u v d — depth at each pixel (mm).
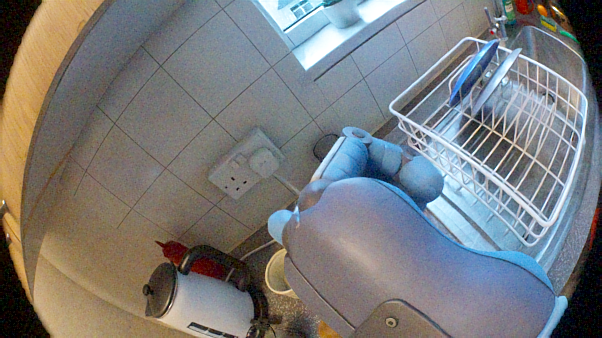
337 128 575
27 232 153
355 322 53
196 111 443
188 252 390
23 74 68
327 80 506
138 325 662
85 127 357
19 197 104
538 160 297
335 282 55
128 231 507
